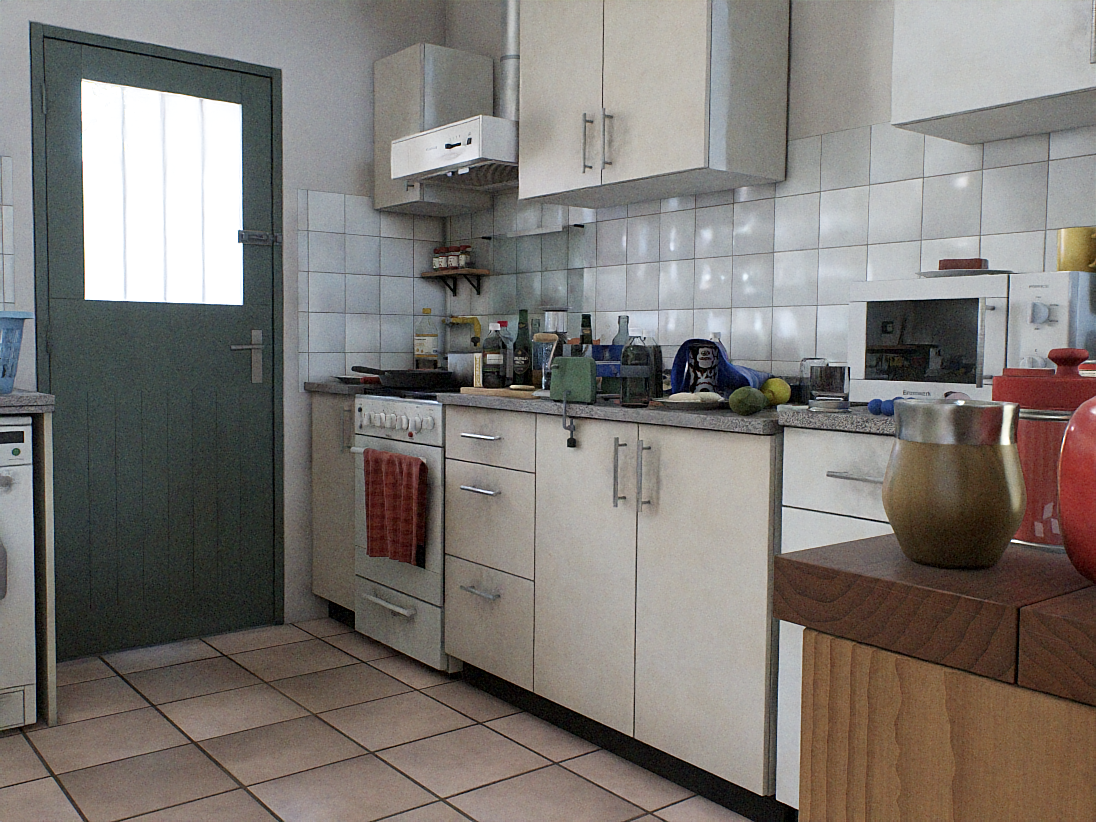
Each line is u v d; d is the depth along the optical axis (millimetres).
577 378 2546
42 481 2751
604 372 2538
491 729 2778
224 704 2945
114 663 3309
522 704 2921
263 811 2278
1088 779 486
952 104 2054
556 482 2660
